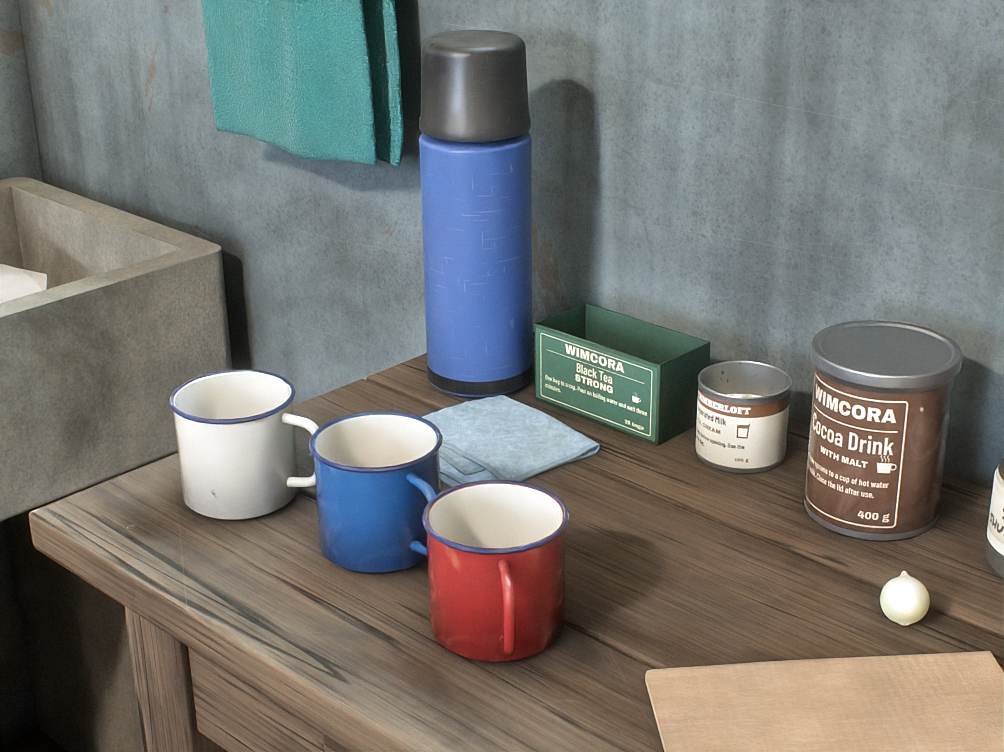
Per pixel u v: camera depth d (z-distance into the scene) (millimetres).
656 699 876
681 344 1219
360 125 1407
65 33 1853
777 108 1172
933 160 1094
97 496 1121
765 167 1197
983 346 1112
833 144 1148
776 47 1156
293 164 1619
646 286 1321
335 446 1048
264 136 1498
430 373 1288
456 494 952
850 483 1035
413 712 876
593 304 1372
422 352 1564
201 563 1031
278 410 1062
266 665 927
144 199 1844
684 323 1304
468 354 1252
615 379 1193
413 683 902
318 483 1009
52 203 1867
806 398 1238
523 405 1233
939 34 1061
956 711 861
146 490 1129
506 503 963
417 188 1492
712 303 1276
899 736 841
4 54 1912
